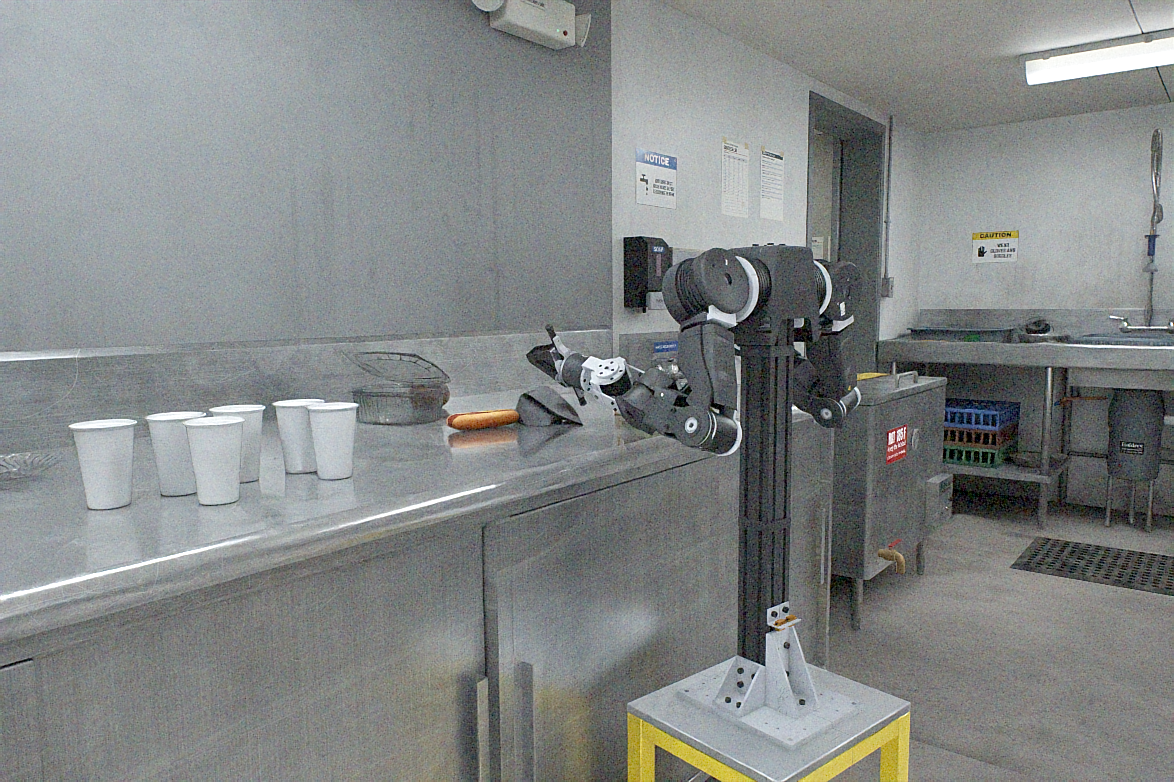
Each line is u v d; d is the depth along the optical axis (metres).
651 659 1.563
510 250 2.284
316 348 1.794
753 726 1.323
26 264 1.384
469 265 2.168
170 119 1.552
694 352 1.197
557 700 1.348
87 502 0.982
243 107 1.661
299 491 1.067
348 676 1.050
